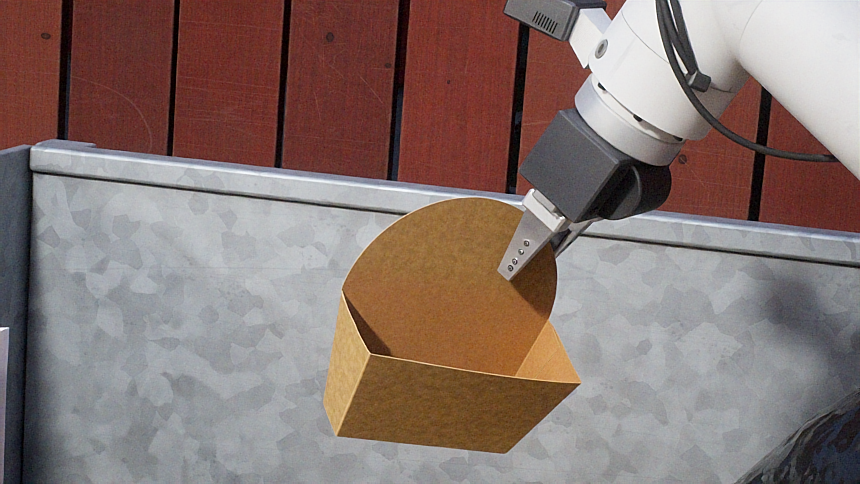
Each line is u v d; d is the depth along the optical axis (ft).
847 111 2.973
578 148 3.314
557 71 5.832
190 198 5.080
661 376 4.852
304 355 5.077
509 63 5.861
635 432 4.894
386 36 5.942
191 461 5.210
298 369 5.088
